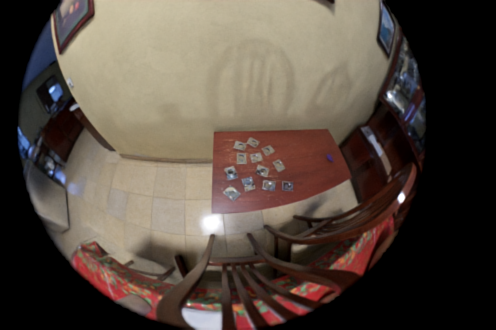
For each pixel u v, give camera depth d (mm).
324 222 334
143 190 881
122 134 780
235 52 416
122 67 394
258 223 721
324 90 527
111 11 162
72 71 262
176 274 354
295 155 587
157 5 228
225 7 273
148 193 869
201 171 1069
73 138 1088
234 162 577
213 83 524
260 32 346
